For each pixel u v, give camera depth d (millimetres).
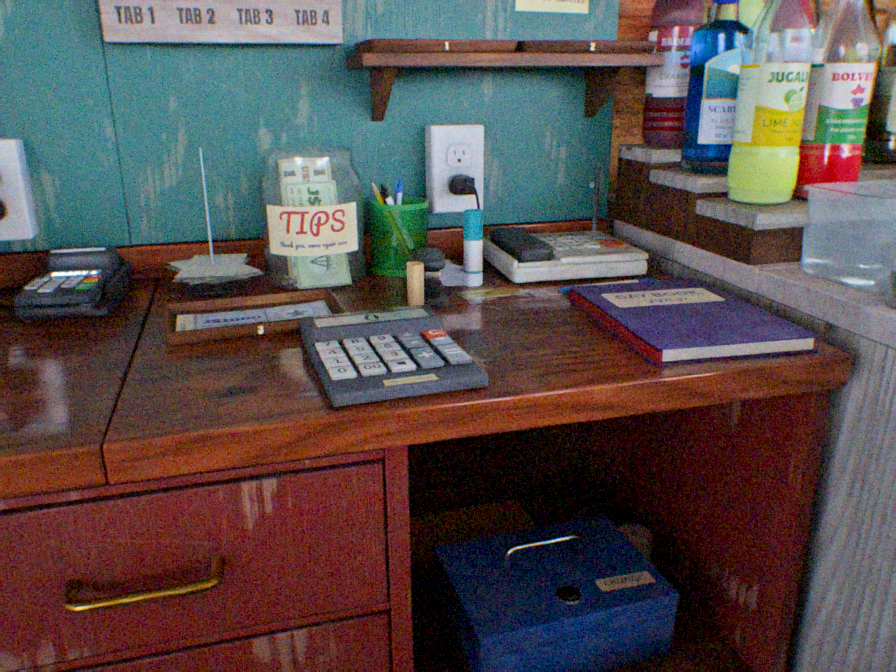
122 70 941
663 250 1080
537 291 949
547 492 1278
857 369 751
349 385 620
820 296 792
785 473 804
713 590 956
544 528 1015
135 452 561
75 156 956
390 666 713
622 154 1169
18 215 922
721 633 947
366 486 645
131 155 973
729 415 890
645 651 897
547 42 951
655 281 924
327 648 684
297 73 998
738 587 904
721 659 906
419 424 619
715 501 934
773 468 822
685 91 1090
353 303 903
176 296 938
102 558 600
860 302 750
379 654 702
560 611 856
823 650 835
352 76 1018
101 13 883
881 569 745
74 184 965
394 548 672
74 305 820
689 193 1007
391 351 690
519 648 835
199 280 901
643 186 1119
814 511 829
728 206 929
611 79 1033
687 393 683
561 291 932
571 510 1224
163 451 567
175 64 955
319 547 651
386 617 692
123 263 978
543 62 946
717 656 911
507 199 1130
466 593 887
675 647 926
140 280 1017
